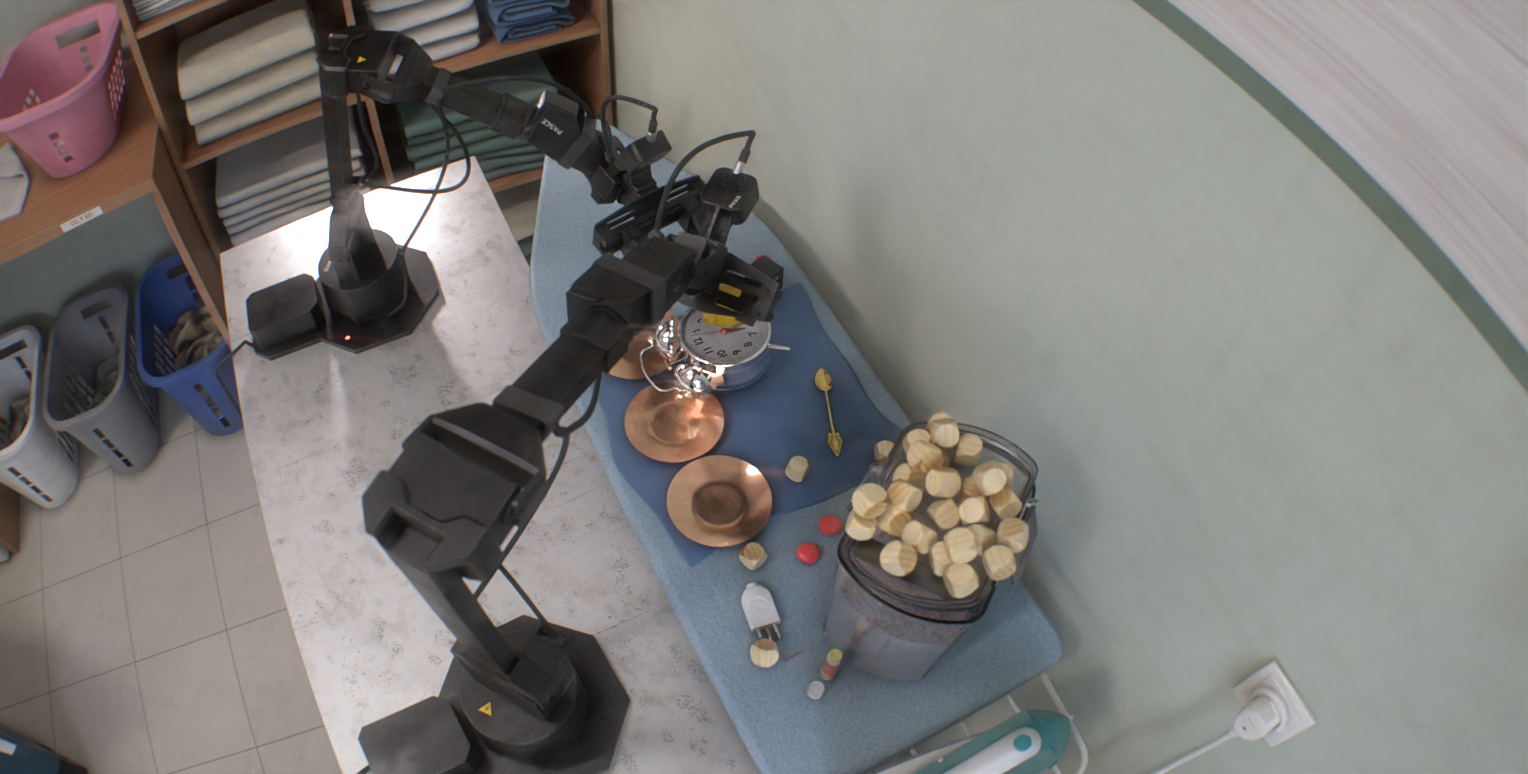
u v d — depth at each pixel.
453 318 1.220
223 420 1.999
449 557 0.534
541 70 1.921
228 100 1.466
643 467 1.048
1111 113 0.687
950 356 1.064
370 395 1.129
